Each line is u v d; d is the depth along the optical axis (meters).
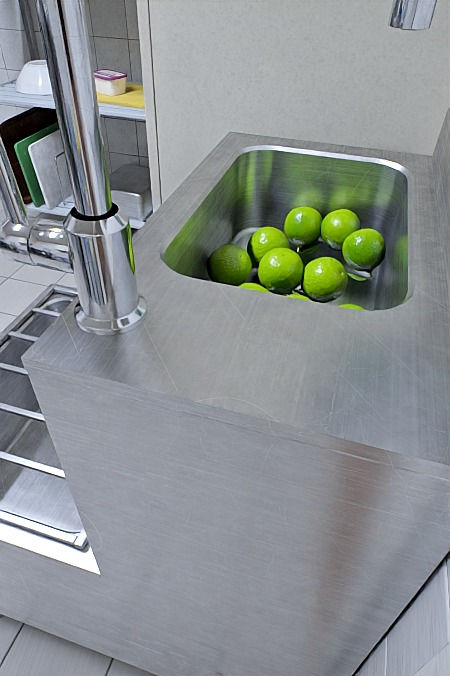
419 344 0.326
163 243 0.425
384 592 0.362
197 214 0.494
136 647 0.702
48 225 0.307
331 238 0.620
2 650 0.920
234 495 0.337
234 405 0.280
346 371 0.304
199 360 0.309
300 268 0.535
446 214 0.444
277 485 0.312
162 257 0.410
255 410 0.277
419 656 0.324
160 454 0.332
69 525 0.787
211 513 0.365
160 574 0.481
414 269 0.399
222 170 0.561
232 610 0.484
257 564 0.398
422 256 0.416
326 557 0.354
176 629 0.584
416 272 0.396
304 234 0.634
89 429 0.339
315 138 0.697
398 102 0.635
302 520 0.331
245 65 0.663
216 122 0.726
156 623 0.593
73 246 0.290
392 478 0.272
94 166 0.264
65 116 0.245
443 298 0.368
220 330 0.333
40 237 0.304
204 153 0.763
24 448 0.901
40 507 0.810
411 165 0.583
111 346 0.317
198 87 0.701
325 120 0.677
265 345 0.321
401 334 0.333
